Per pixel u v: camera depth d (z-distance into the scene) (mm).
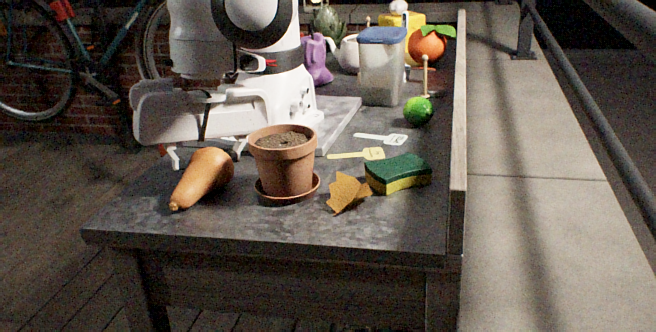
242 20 654
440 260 667
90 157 3203
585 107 878
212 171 807
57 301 2014
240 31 662
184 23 743
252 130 849
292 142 797
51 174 3017
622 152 709
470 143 1202
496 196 984
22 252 2323
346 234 712
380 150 948
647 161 2806
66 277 2146
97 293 2045
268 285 774
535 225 893
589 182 1015
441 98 1182
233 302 801
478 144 1195
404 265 682
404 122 1064
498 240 859
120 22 2973
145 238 747
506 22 2321
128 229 752
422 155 922
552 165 1086
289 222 746
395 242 689
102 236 762
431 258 668
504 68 1709
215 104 809
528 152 1145
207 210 788
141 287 811
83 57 2742
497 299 734
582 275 771
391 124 1058
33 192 2829
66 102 2869
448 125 1038
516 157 1126
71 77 2798
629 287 743
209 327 1848
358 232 714
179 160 812
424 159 907
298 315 786
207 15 741
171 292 817
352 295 751
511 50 1901
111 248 790
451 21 2619
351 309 762
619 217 902
